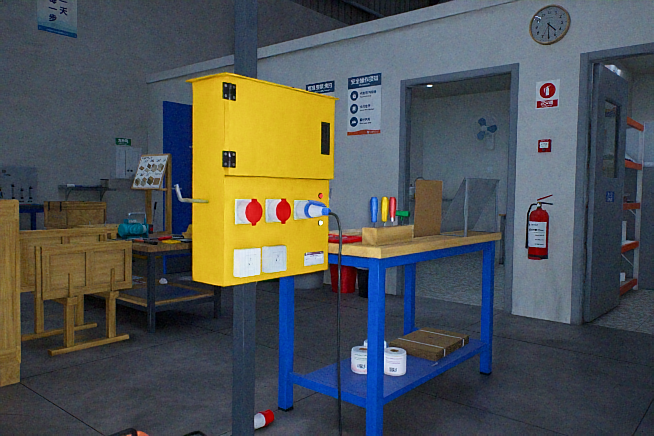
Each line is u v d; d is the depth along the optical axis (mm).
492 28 4452
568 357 3266
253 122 1639
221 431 2201
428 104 8869
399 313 4369
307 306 4583
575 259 4068
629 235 5745
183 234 4171
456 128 8551
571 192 4081
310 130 1845
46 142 6845
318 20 10812
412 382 2301
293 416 2355
